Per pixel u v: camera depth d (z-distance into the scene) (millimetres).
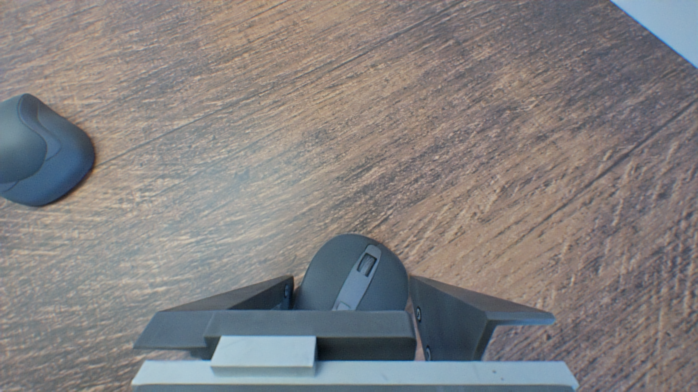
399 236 198
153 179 219
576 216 199
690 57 237
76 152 213
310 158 221
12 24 280
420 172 214
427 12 267
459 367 63
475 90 237
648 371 167
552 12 262
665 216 197
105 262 199
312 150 223
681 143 215
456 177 211
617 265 187
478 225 199
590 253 190
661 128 219
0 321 188
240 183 216
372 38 259
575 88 234
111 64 259
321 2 276
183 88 247
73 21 278
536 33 255
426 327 131
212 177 218
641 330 174
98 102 245
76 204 214
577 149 216
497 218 200
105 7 283
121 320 186
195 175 219
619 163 211
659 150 213
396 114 231
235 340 63
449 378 61
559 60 244
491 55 248
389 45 255
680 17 230
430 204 205
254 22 270
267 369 59
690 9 223
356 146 223
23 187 198
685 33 232
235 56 257
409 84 241
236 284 191
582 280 185
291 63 252
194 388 58
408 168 215
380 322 67
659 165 209
